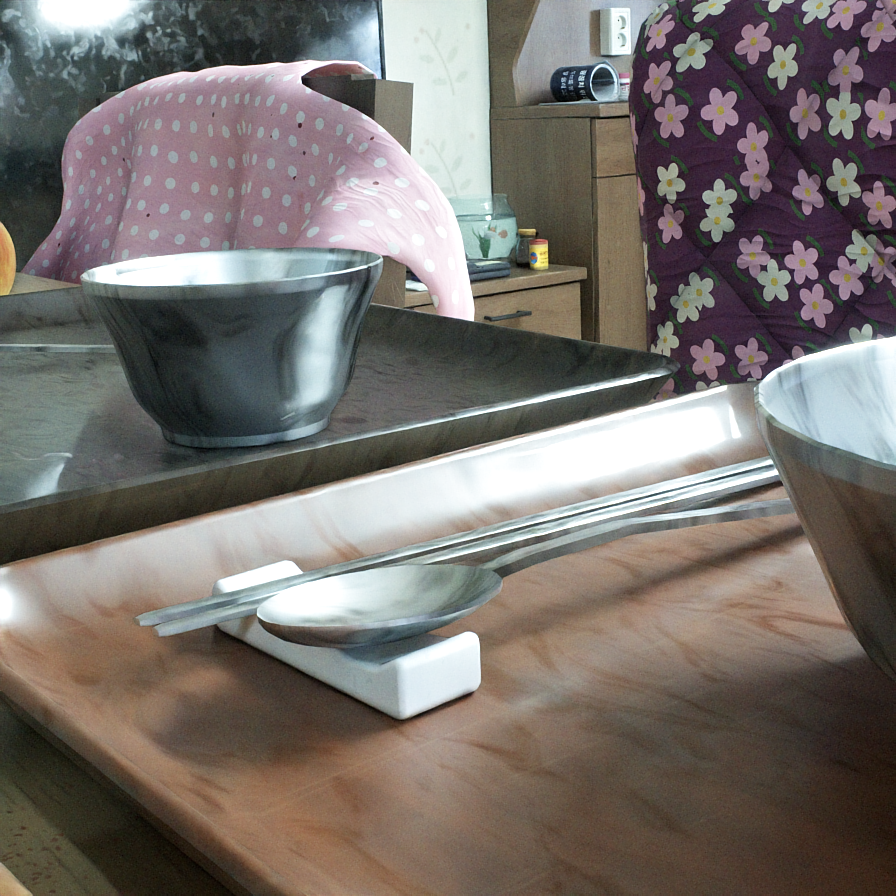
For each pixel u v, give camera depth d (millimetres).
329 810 221
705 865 200
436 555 313
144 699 266
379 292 822
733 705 251
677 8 591
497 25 3371
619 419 409
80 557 304
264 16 2829
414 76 3295
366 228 758
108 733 243
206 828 184
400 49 3257
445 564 312
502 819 216
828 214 528
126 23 2650
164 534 317
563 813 216
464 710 254
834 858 201
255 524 330
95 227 1090
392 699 250
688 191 583
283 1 2851
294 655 274
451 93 3370
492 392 526
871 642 224
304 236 774
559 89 3387
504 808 219
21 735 268
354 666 258
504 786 226
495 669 272
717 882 196
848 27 518
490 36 3399
